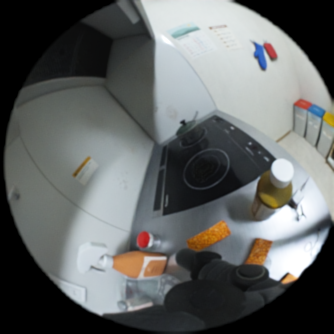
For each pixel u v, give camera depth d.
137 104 0.664
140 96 0.623
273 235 0.087
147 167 0.600
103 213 0.250
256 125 0.733
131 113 0.708
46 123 0.115
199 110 0.703
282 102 0.474
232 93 0.580
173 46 0.356
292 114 0.503
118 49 0.302
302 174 0.092
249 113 0.668
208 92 0.599
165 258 0.188
